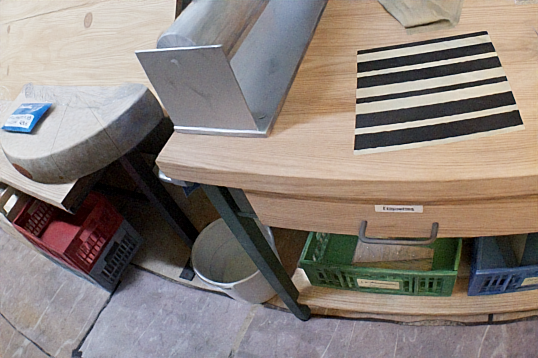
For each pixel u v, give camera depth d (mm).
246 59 789
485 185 411
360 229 543
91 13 1331
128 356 1054
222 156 601
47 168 870
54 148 873
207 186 685
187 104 632
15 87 1522
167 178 695
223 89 580
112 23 1266
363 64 673
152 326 1162
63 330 1181
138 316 1210
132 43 1204
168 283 1324
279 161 556
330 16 847
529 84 490
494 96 501
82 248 1356
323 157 535
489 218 459
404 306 833
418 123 521
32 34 1513
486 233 480
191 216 1594
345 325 996
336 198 541
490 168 413
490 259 822
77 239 1230
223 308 1177
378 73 640
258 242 790
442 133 489
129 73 1188
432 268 884
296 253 1299
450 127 492
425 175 448
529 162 390
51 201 875
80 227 1255
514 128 441
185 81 600
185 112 646
